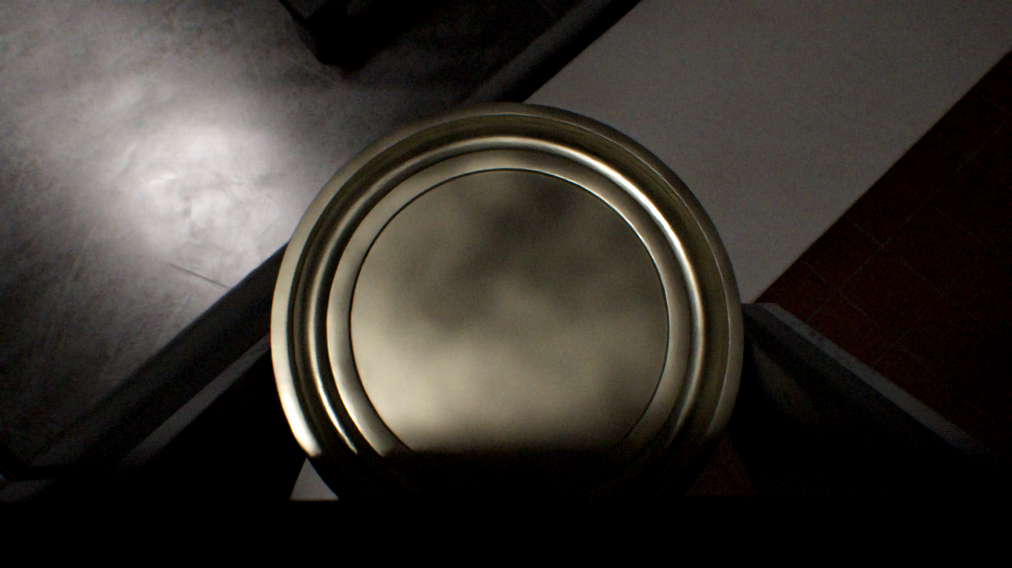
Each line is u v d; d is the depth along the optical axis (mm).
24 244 251
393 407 81
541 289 86
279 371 78
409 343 83
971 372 1133
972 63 297
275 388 81
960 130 1270
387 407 81
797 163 290
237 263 268
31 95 250
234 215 267
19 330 252
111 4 255
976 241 1201
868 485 55
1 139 248
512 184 90
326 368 80
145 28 257
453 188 89
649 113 305
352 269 84
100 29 254
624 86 311
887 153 287
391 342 83
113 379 260
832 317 1184
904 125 291
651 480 79
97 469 52
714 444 79
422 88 282
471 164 89
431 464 79
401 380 82
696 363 83
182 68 261
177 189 262
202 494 62
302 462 90
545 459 81
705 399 82
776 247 279
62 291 255
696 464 78
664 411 82
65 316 255
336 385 80
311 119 272
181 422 60
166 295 263
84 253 256
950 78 295
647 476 79
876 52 303
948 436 53
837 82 300
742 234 283
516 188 90
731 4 319
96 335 258
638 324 86
